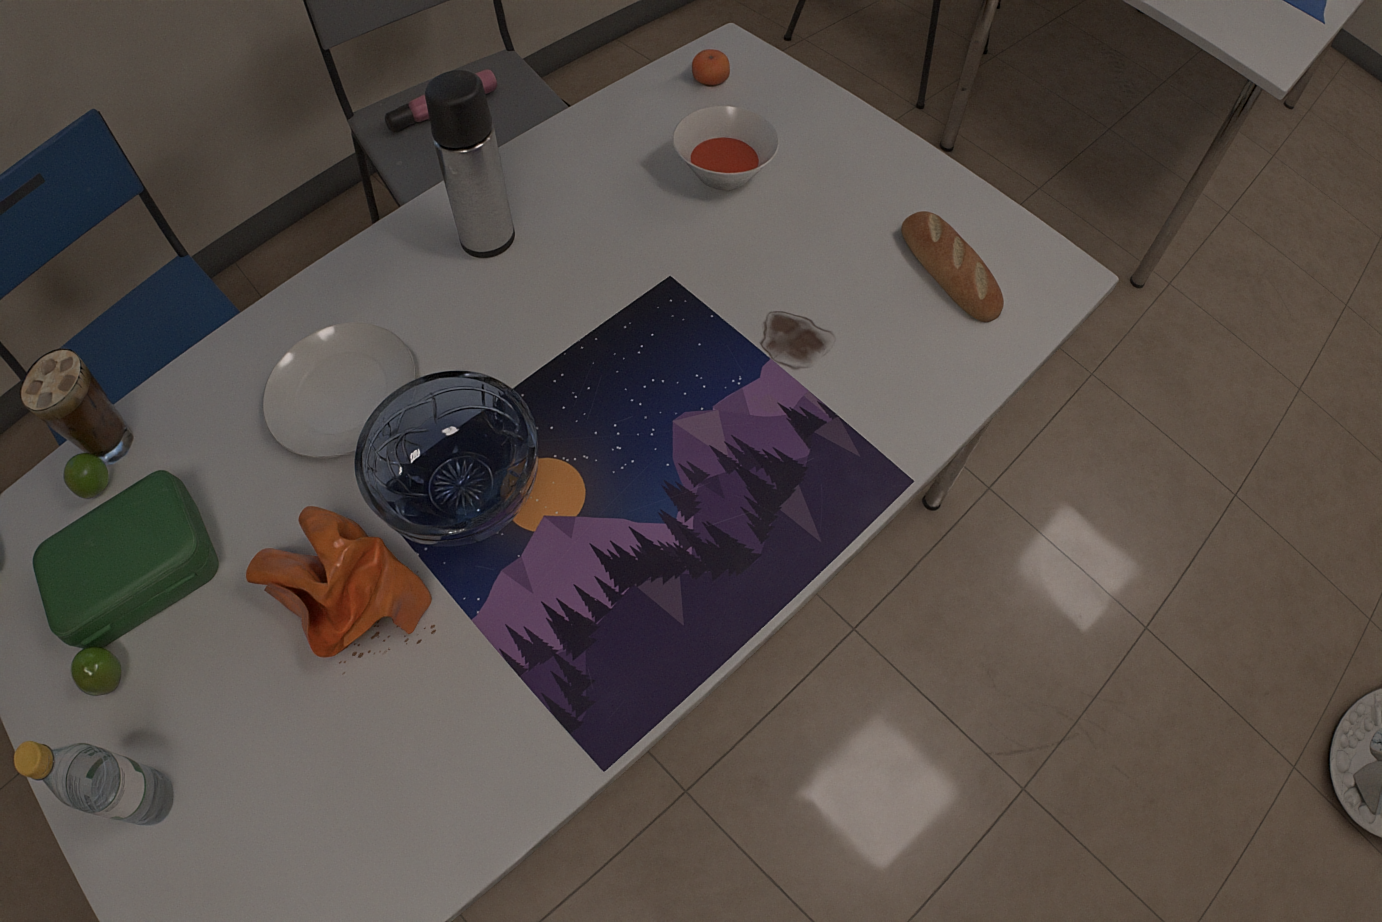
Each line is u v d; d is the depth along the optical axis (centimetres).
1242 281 211.6
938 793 149.6
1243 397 192.6
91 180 129.8
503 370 105.7
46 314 177.1
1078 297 112.5
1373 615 164.0
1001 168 229.2
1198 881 139.1
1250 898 136.6
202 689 85.7
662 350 107.1
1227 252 216.8
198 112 174.9
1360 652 159.9
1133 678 159.3
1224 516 176.7
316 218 218.6
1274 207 227.4
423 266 114.1
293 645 88.4
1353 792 142.1
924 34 261.0
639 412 102.7
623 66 249.0
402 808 80.5
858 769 152.0
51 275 171.9
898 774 151.5
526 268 113.8
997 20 267.6
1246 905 136.0
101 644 86.2
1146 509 177.6
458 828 79.7
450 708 85.6
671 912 139.8
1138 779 149.4
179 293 147.3
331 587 82.9
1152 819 145.5
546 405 103.1
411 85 215.0
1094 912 137.6
